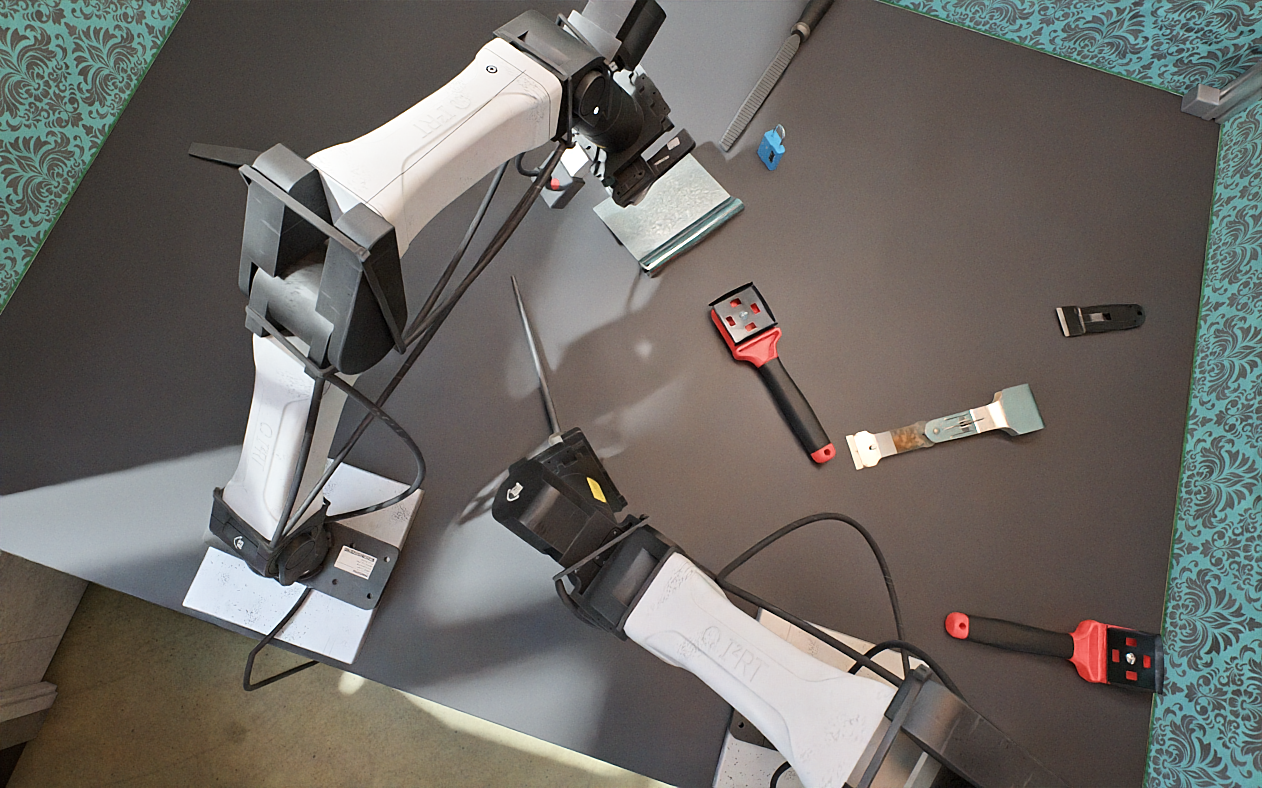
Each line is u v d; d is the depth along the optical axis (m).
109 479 0.718
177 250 0.783
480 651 0.695
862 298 0.813
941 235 0.839
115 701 1.331
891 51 0.901
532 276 0.798
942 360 0.799
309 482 0.547
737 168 0.847
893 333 0.804
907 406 0.783
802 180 0.847
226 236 0.790
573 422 0.758
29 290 0.763
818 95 0.879
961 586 0.736
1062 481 0.771
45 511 0.707
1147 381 0.806
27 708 1.262
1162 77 0.893
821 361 0.791
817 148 0.860
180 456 0.727
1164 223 0.859
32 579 1.229
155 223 0.790
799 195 0.842
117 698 1.332
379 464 0.736
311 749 1.328
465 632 0.699
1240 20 0.794
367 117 0.837
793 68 0.887
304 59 0.853
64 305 0.761
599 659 0.699
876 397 0.783
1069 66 0.910
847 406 0.779
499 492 0.526
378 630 0.695
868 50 0.900
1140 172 0.876
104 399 0.738
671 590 0.429
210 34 0.854
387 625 0.697
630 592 0.459
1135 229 0.855
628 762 0.678
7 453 0.719
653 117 0.639
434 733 1.346
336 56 0.856
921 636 0.722
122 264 0.776
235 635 1.371
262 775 1.313
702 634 0.393
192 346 0.757
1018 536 0.753
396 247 0.393
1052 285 0.830
